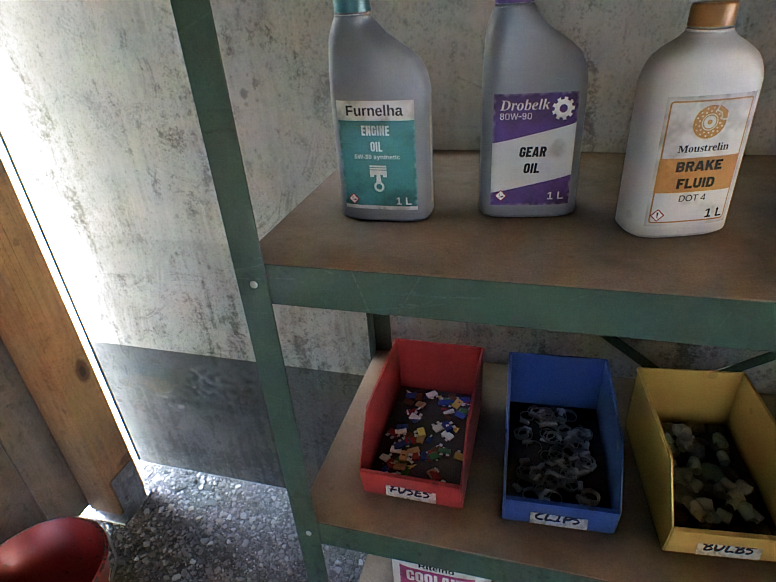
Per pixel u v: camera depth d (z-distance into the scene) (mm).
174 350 1348
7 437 1210
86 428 1297
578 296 487
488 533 744
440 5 802
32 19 986
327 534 785
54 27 982
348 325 1161
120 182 1123
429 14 812
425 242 580
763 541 652
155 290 1258
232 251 560
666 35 748
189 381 1394
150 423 1533
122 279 1267
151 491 1550
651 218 542
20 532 1155
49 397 1241
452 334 1102
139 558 1371
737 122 495
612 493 746
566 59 531
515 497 723
